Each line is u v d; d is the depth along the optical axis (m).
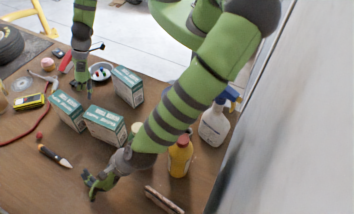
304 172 0.212
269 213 0.254
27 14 2.159
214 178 0.662
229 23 0.322
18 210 0.551
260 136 0.518
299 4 0.662
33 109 0.778
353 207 0.127
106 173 0.420
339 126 0.180
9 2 3.039
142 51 2.393
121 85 0.767
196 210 0.595
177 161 0.549
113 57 2.290
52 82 0.854
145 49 2.411
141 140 0.417
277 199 0.250
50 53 0.999
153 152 0.423
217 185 0.995
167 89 0.793
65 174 0.631
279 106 0.445
